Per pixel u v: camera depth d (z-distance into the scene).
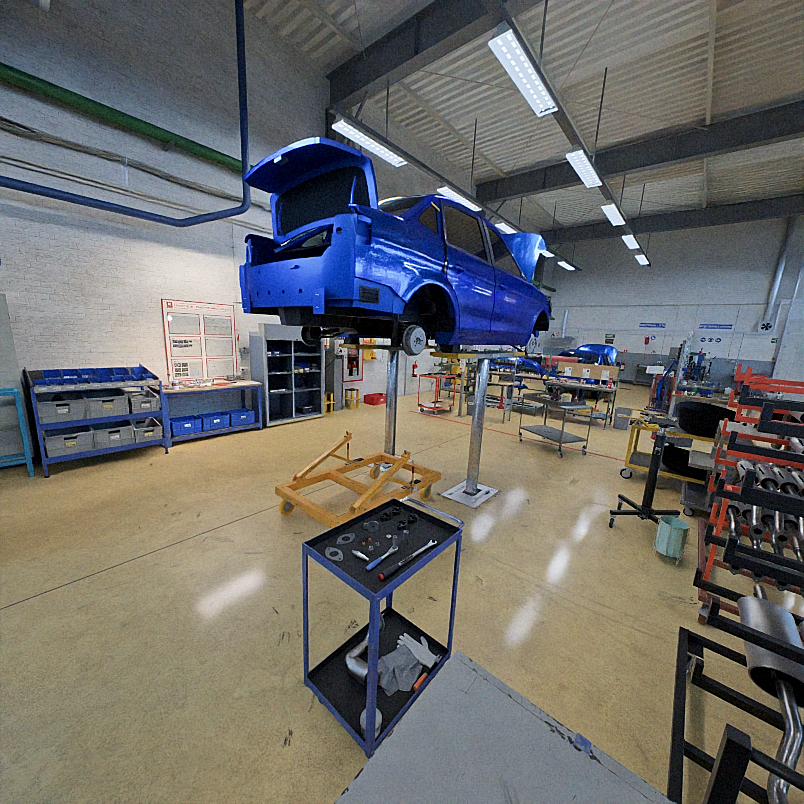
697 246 14.310
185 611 2.225
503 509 3.752
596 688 1.860
